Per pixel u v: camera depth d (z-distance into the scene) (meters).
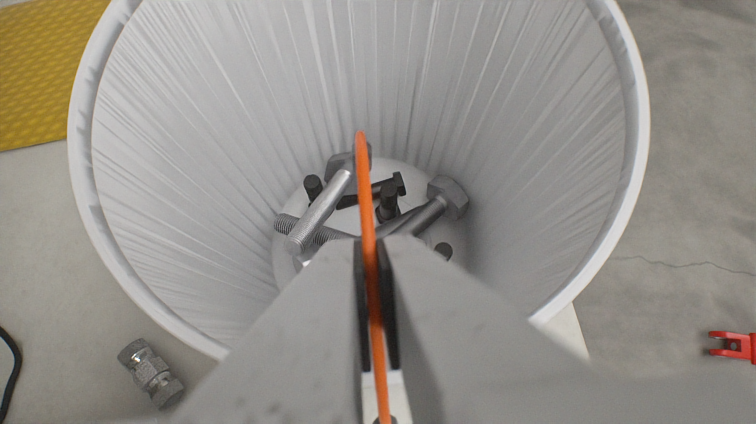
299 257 0.394
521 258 0.271
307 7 0.291
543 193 0.268
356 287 0.093
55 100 0.537
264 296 0.373
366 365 0.094
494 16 0.261
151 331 0.457
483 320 0.056
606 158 0.196
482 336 0.051
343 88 0.374
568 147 0.239
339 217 0.476
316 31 0.311
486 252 0.380
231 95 0.310
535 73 0.258
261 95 0.336
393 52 0.333
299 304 0.069
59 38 0.565
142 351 0.429
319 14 0.298
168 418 0.431
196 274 0.247
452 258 0.461
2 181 0.517
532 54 0.253
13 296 0.475
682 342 1.267
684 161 1.429
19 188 0.513
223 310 0.236
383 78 0.362
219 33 0.269
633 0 1.624
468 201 0.422
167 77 0.251
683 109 1.484
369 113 0.410
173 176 0.268
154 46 0.234
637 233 1.367
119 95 0.217
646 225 1.373
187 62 0.261
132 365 0.422
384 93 0.380
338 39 0.322
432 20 0.293
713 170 1.415
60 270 0.481
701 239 1.352
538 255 0.238
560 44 0.229
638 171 0.168
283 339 0.055
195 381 0.441
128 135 0.224
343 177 0.439
